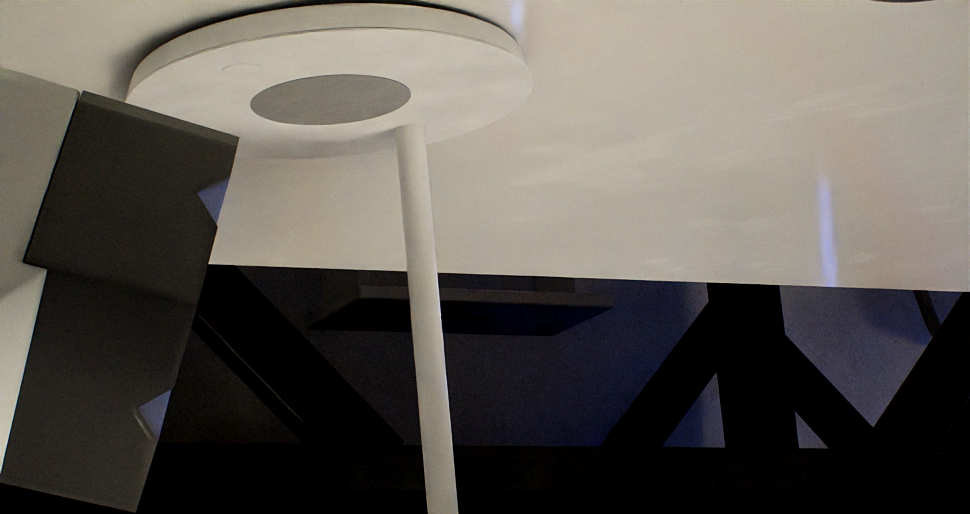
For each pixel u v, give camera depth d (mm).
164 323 119
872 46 1073
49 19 946
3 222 118
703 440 3856
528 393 3704
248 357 2378
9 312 115
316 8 946
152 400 125
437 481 1036
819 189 1321
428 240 1065
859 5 1015
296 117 1050
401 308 3042
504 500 2443
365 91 1021
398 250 1377
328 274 3107
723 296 3757
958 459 2783
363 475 2366
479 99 1049
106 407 124
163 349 120
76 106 129
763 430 3671
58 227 119
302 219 1288
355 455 2367
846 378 4050
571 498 2487
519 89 1040
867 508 2691
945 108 1183
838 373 4044
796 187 1312
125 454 126
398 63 988
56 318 119
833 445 3568
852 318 4094
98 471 127
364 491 2362
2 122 123
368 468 2371
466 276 3703
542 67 1062
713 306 3753
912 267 1542
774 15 1018
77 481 128
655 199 1311
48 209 120
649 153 1217
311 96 1021
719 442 3872
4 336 117
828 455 2683
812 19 1028
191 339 3427
